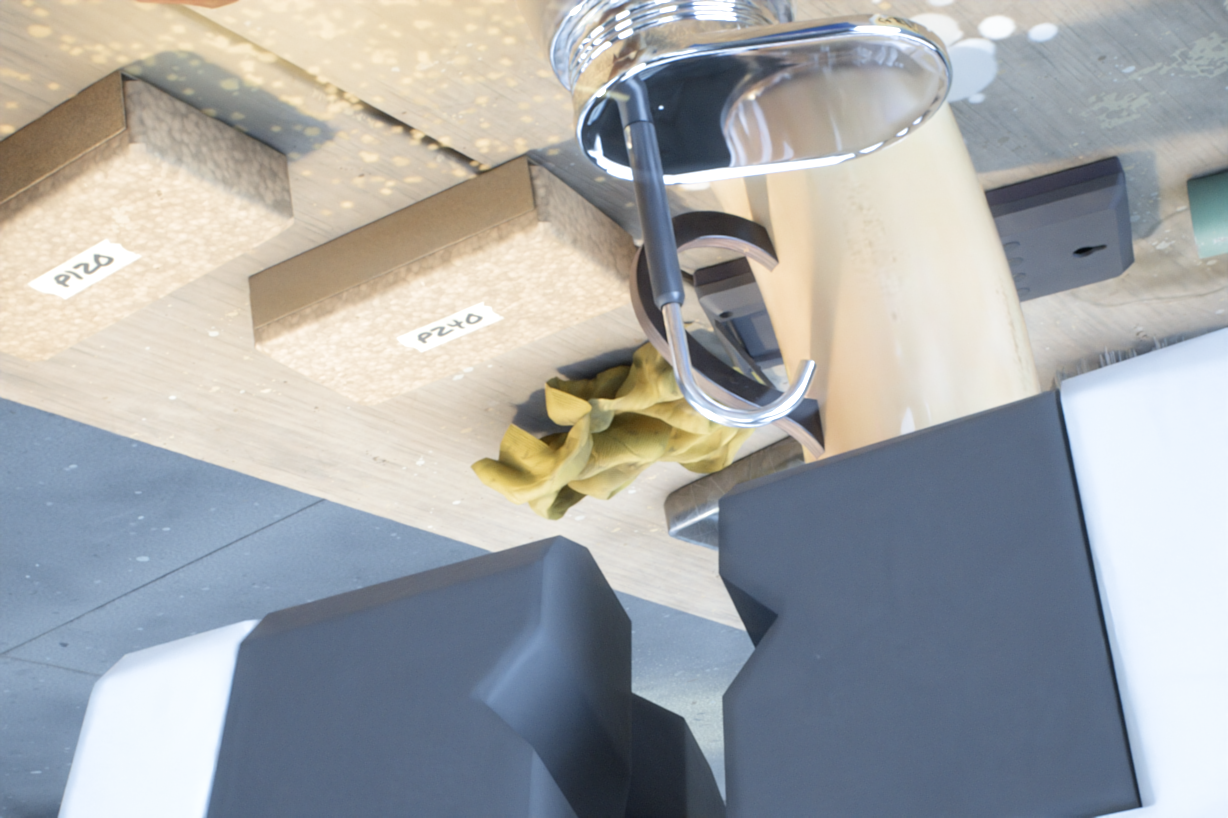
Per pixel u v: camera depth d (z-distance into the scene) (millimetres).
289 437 811
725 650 3784
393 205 669
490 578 61
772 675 54
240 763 59
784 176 640
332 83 605
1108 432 56
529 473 798
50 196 591
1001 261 643
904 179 632
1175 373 56
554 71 538
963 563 54
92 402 760
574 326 764
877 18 505
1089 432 56
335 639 62
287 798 58
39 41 566
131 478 2745
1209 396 55
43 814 4051
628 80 507
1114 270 757
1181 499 53
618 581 1012
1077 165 716
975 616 53
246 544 3003
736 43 501
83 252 616
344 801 57
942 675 52
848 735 52
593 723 61
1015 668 51
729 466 900
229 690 62
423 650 60
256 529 2960
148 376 748
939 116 648
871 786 50
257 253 683
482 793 55
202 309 711
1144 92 679
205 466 2747
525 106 631
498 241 653
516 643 59
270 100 607
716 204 701
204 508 2867
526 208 649
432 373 723
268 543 3012
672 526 914
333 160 641
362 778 57
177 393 764
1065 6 628
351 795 57
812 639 54
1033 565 53
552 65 536
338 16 575
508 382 797
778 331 655
